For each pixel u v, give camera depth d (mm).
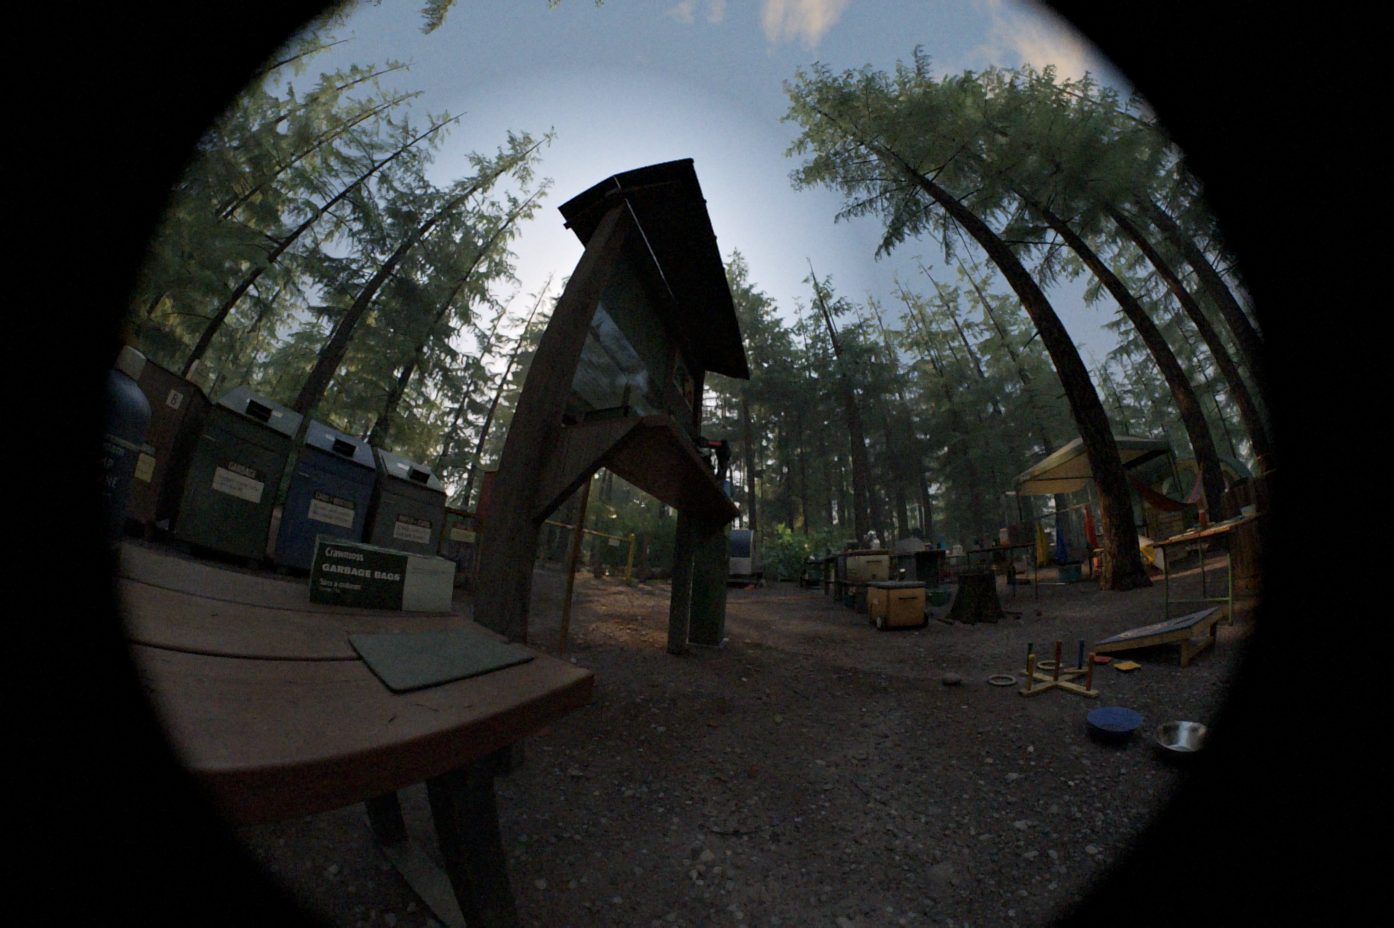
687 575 1774
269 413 765
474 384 21261
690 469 941
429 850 139
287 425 920
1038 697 472
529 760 486
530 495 651
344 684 97
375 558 264
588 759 550
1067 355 1854
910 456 17790
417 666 164
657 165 881
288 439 886
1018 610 1744
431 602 332
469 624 331
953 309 16619
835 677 1191
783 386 20260
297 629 113
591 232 1223
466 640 260
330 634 141
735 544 7509
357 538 1345
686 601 1740
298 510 940
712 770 559
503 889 91
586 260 893
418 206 6982
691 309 1827
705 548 2076
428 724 108
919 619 1932
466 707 144
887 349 21917
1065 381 1957
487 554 581
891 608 2044
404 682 134
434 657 192
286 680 61
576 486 661
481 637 285
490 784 149
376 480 1680
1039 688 501
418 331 7753
